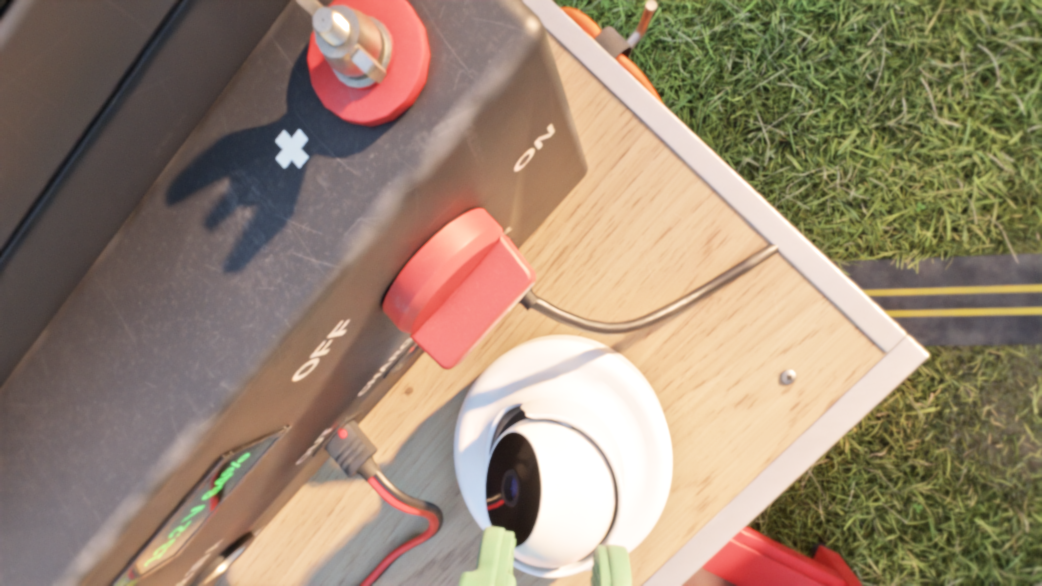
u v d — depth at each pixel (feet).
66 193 0.363
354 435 0.797
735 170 3.134
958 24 2.922
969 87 2.875
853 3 2.985
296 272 0.388
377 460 1.037
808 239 3.096
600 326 0.778
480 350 0.990
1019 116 2.875
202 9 0.341
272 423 0.523
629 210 0.931
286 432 0.567
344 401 0.696
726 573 2.759
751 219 0.888
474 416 0.895
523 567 0.738
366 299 0.466
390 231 0.395
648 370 0.930
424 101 0.365
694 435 0.917
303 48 0.383
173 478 0.429
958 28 2.923
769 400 0.892
